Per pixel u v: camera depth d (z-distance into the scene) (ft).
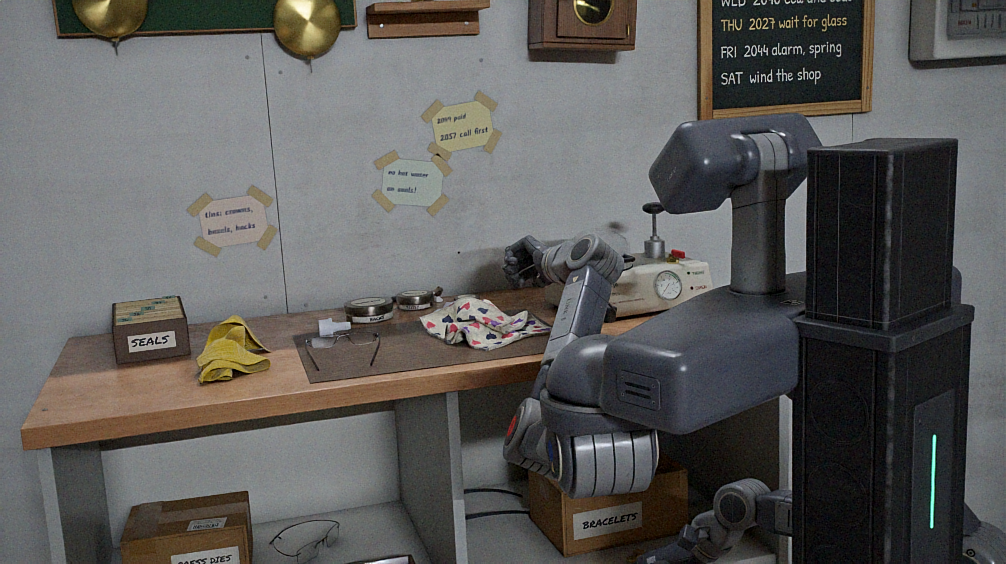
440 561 5.457
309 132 6.054
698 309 3.506
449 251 6.431
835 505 3.347
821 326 3.266
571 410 3.325
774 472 5.535
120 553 6.036
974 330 7.704
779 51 6.800
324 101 6.047
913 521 3.299
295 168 6.069
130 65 5.714
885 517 3.216
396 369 4.837
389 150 6.208
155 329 5.245
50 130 5.659
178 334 5.290
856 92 7.021
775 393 3.275
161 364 5.165
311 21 5.803
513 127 6.404
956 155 3.310
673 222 6.838
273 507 6.352
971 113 7.347
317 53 5.876
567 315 4.719
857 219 3.163
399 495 6.576
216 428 6.162
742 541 5.773
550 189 6.548
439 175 6.320
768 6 6.719
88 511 5.289
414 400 5.724
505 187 6.460
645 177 6.721
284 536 6.136
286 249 6.140
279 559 5.843
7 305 5.759
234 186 5.989
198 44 5.794
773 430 5.497
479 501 6.489
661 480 5.789
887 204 3.083
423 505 5.791
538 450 3.969
